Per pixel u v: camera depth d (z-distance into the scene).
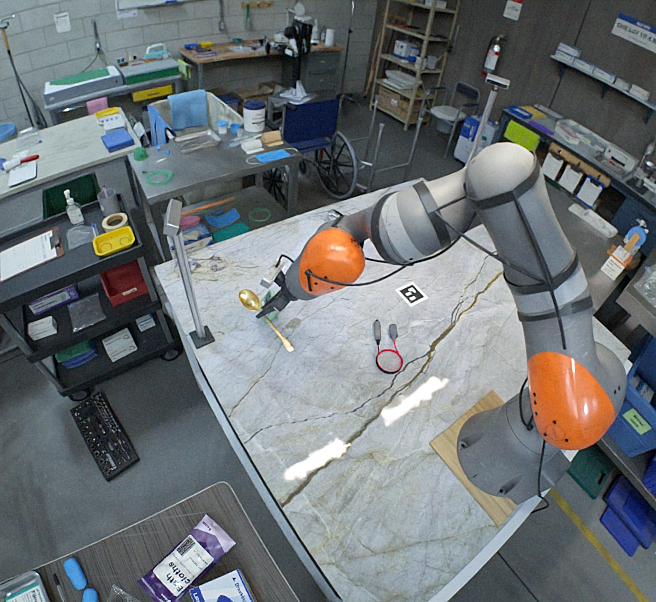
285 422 0.901
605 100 2.613
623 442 1.357
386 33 4.375
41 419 1.633
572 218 1.734
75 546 1.266
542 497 0.774
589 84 2.673
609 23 2.244
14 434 1.547
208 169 1.745
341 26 4.311
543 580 1.309
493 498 0.784
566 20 2.550
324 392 0.967
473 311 1.207
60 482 1.444
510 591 1.287
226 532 0.839
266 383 0.969
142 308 1.547
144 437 1.669
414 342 1.101
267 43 3.057
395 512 0.768
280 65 4.295
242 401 0.928
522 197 0.472
